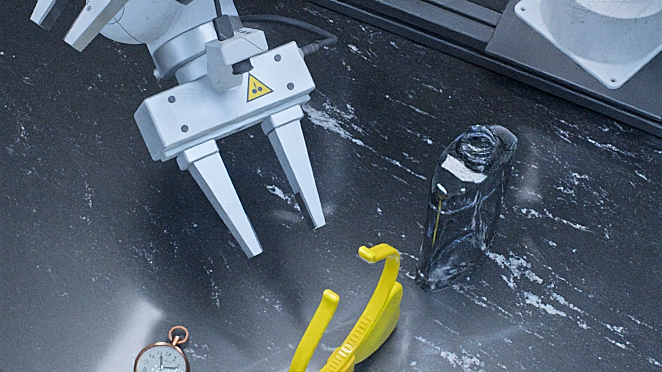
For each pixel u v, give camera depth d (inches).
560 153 51.64
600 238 49.76
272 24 54.31
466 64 53.65
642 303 48.42
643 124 52.01
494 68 53.29
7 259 48.35
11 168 50.35
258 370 46.54
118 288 47.95
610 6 49.29
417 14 52.82
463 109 52.51
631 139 52.11
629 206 50.53
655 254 49.49
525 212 50.22
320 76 53.06
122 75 52.75
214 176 43.63
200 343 46.97
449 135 51.86
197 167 43.49
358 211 49.97
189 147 43.44
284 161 44.89
